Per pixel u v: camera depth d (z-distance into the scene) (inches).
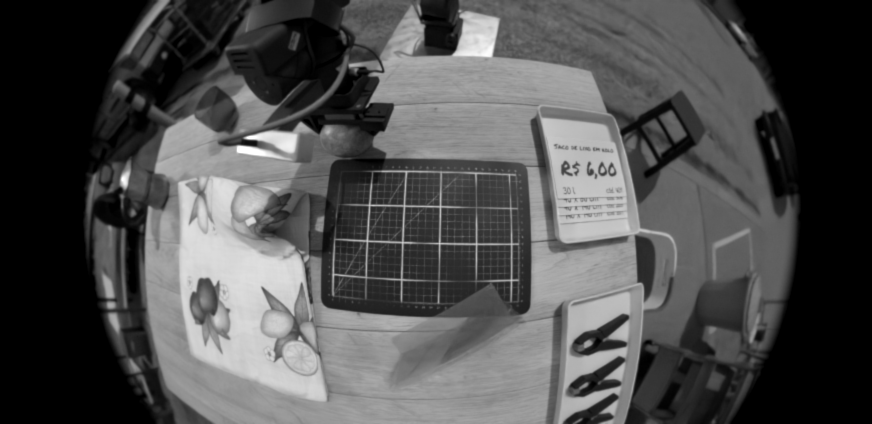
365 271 12.16
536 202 13.24
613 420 9.93
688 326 37.44
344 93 9.55
